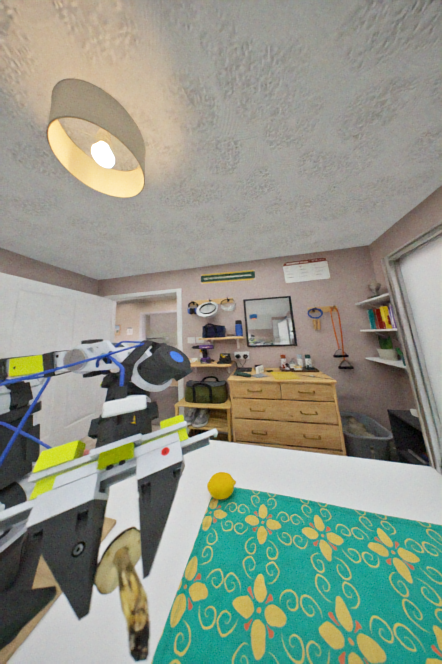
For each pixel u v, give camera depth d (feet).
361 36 1.493
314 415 3.579
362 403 4.607
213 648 0.672
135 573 0.399
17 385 0.979
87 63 1.582
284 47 1.533
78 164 1.935
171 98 1.830
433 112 2.039
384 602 0.771
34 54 1.520
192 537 1.050
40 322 4.570
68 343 5.198
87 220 3.652
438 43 1.543
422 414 1.558
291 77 1.713
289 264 5.608
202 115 1.983
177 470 0.522
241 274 5.916
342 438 3.417
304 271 5.469
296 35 1.474
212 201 3.265
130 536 0.465
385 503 1.211
